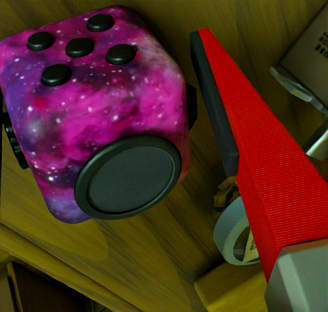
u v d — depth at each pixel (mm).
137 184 88
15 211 134
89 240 158
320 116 164
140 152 83
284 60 133
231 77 87
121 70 82
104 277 177
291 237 66
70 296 1431
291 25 129
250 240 151
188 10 112
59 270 163
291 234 66
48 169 84
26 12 97
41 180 87
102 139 83
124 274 182
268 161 74
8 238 142
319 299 58
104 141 84
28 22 98
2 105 99
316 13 130
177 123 89
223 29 121
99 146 84
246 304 199
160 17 111
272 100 148
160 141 82
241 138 78
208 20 117
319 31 126
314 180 71
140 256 178
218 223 150
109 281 181
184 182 158
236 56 129
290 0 123
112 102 80
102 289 184
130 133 85
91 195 85
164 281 198
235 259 157
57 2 98
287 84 117
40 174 85
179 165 88
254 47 129
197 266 201
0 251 1188
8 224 137
